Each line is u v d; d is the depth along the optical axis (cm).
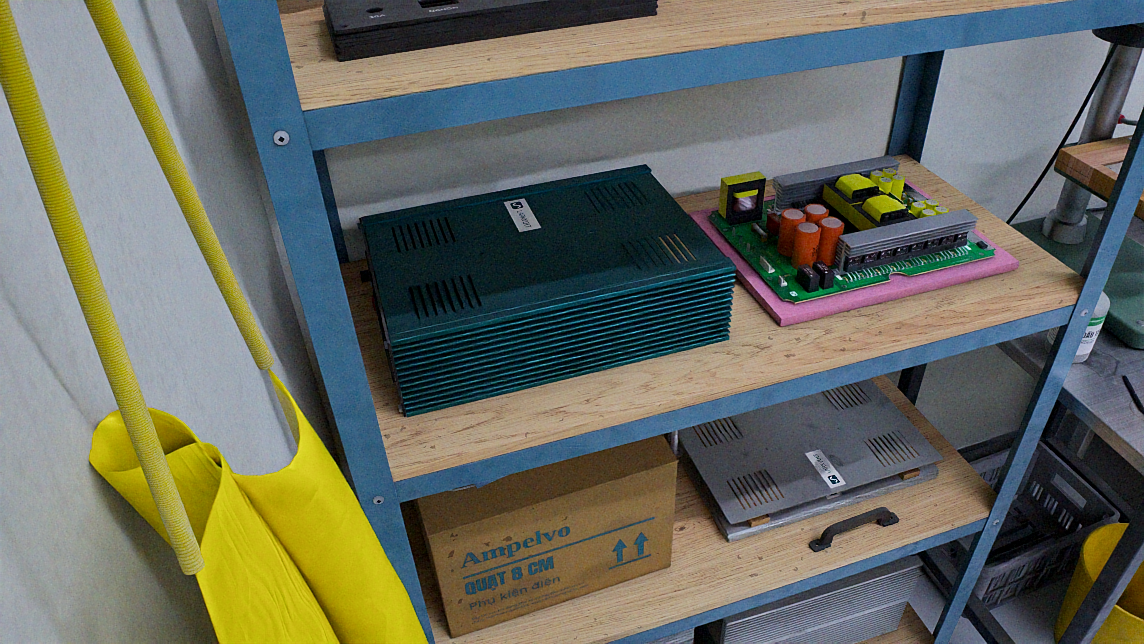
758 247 104.7
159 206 46.2
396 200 107.1
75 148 33.4
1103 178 114.5
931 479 127.3
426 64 59.1
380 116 58.8
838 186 107.4
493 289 86.0
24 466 22.7
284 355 89.2
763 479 123.4
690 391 86.6
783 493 121.1
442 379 84.2
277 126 56.7
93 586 25.5
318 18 69.2
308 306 65.6
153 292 41.0
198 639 35.2
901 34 68.4
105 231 35.2
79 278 17.5
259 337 27.4
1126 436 103.0
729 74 65.6
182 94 61.0
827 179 109.8
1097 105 121.7
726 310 90.4
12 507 21.5
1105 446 197.4
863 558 117.8
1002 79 126.8
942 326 93.7
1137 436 102.9
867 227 101.7
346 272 107.1
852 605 140.0
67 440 26.2
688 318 89.5
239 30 52.3
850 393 137.5
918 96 122.6
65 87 33.6
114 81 41.8
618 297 85.1
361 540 30.9
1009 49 123.8
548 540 103.4
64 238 17.1
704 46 63.6
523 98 61.4
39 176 16.4
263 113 55.9
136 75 20.2
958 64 122.5
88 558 25.7
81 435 27.5
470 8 61.6
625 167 115.0
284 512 27.5
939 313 95.6
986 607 147.8
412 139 103.0
